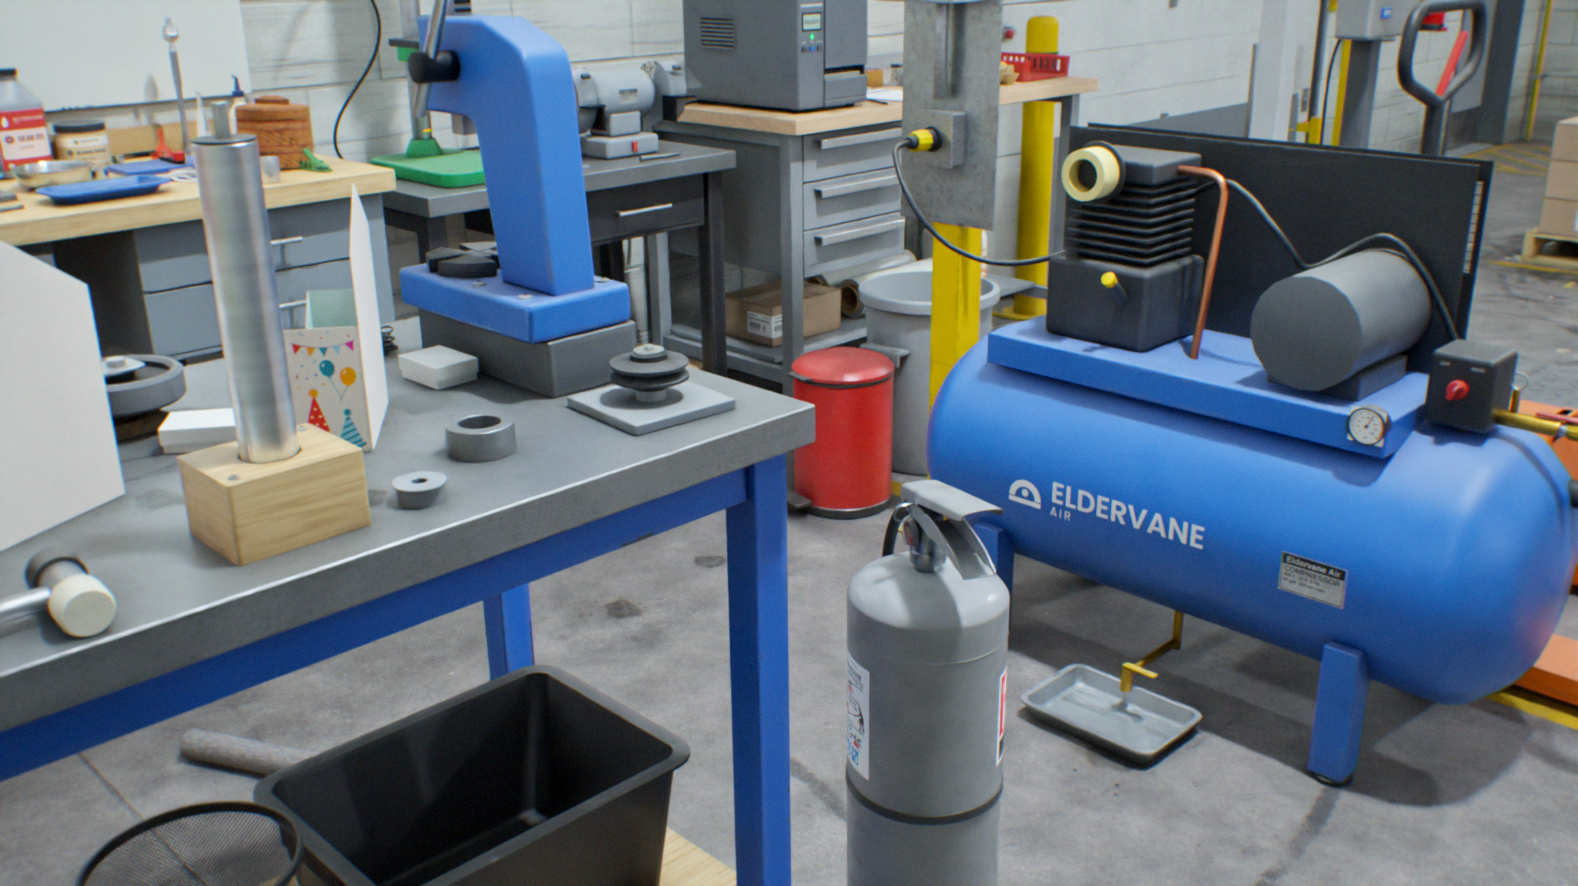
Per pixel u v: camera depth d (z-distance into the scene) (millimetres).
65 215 2523
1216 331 2694
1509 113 8998
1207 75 6168
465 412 1503
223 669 1142
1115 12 5570
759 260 3965
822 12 3687
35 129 2907
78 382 1231
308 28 3380
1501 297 5387
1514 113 9060
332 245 2947
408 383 1604
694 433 1429
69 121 3012
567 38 3901
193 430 1388
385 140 3590
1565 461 2816
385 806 1779
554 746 1921
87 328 1234
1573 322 5039
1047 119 4955
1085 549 2618
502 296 1529
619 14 4004
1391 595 2187
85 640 1025
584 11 3919
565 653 2828
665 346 4306
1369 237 2406
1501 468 2161
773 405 1510
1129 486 2499
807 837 2242
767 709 1623
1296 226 2527
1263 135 3023
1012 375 2726
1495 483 2148
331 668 2784
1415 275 2363
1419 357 2427
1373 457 2256
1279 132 3016
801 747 2490
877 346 3614
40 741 1051
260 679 1167
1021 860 2179
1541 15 8987
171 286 2733
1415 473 2204
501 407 1517
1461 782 2359
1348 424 2225
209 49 3207
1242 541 2355
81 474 1246
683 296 4426
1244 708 2592
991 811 1765
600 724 1833
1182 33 5947
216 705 2656
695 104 3989
